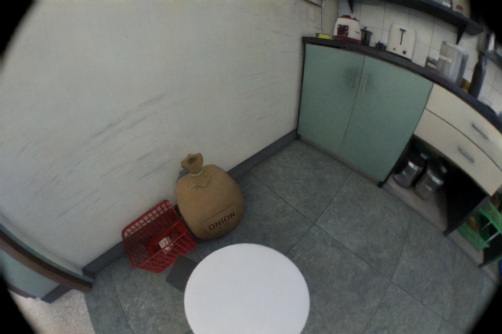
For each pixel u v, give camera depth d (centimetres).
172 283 27.2
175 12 33.8
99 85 30.8
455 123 33.7
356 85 71.0
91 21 17.4
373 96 66.5
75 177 35.2
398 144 66.5
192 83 54.4
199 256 68.3
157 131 54.5
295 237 73.9
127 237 57.5
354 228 73.1
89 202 42.6
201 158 54.5
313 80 90.4
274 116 100.6
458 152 36.2
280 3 54.5
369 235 68.5
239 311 22.0
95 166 40.7
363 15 70.3
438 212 60.5
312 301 50.4
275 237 74.8
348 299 47.6
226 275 27.5
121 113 41.0
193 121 63.9
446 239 49.5
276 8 55.4
